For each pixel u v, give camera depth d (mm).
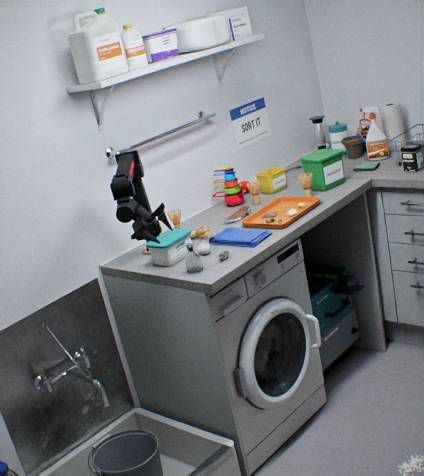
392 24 3452
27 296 2594
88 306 2807
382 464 2653
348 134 3895
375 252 3344
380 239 3297
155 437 2654
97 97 2776
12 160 2510
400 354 3401
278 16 3596
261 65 3515
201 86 3208
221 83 3301
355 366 3398
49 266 2660
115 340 2925
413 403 2988
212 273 2496
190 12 3124
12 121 2498
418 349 3402
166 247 2616
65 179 2690
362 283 3390
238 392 2666
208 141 3265
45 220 2634
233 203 3194
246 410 2710
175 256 2662
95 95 2764
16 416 2577
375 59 3598
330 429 2959
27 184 2565
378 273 3378
